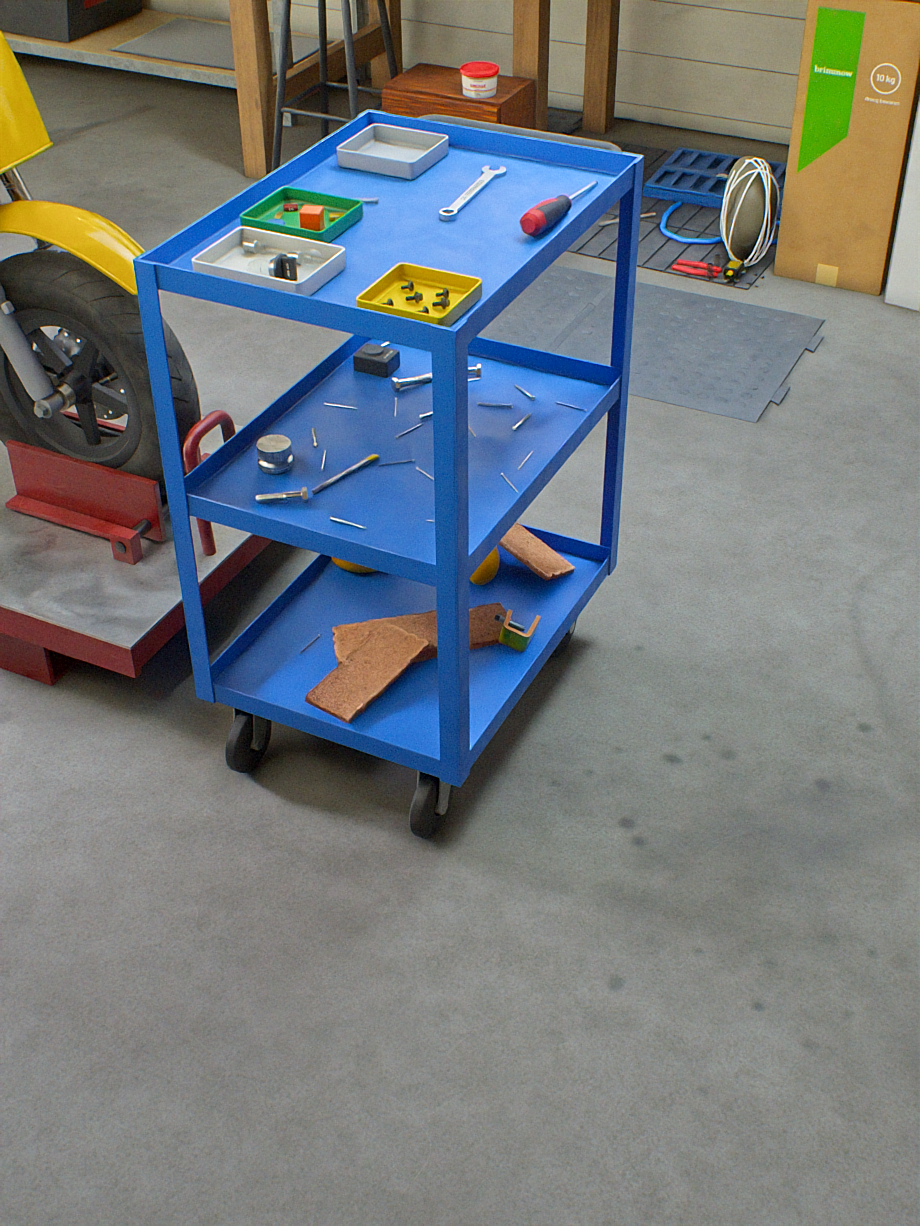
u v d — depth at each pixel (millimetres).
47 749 2286
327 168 2072
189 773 2242
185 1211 1684
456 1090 1805
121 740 2301
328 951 1974
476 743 2048
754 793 2198
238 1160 1734
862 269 3460
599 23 4136
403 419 2161
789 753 2265
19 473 2480
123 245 2192
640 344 3288
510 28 4399
